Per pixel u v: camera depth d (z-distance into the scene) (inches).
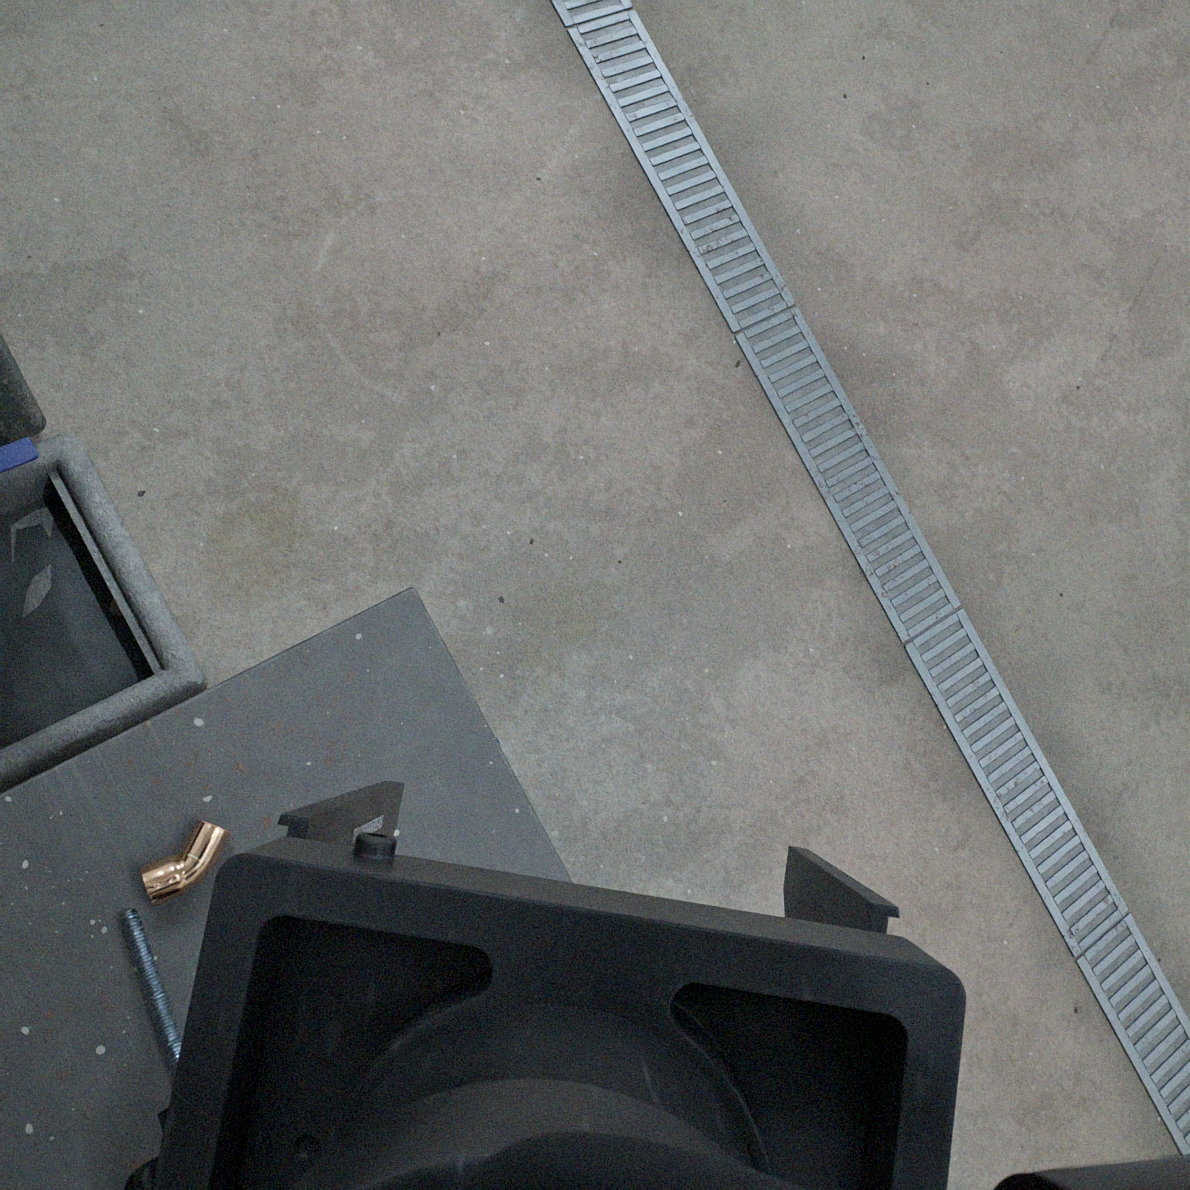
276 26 51.81
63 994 15.96
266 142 50.48
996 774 56.52
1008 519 60.30
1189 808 60.42
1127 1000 56.55
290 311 49.24
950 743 56.16
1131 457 64.23
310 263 50.01
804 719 53.66
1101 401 64.33
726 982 5.19
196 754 17.21
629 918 5.23
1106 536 62.38
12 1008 15.72
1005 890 55.48
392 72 53.34
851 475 57.44
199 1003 5.15
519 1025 4.80
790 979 5.20
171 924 16.61
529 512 51.09
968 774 56.14
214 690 17.48
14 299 45.46
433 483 49.84
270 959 5.49
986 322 62.64
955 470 59.78
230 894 5.22
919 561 57.77
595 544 51.87
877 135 62.76
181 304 47.69
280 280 49.38
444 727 18.58
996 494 60.38
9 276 45.57
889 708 55.38
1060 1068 54.46
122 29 49.30
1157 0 73.24
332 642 18.25
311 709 17.92
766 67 61.08
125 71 48.96
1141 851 58.76
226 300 48.38
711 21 60.45
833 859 52.66
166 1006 15.82
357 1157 3.45
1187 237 69.57
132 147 48.37
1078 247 66.23
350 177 51.51
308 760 17.74
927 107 64.46
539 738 49.08
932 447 59.58
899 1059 5.24
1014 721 57.55
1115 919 57.14
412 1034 5.14
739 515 54.76
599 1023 4.93
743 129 59.68
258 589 46.35
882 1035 5.57
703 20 60.28
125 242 47.43
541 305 53.47
